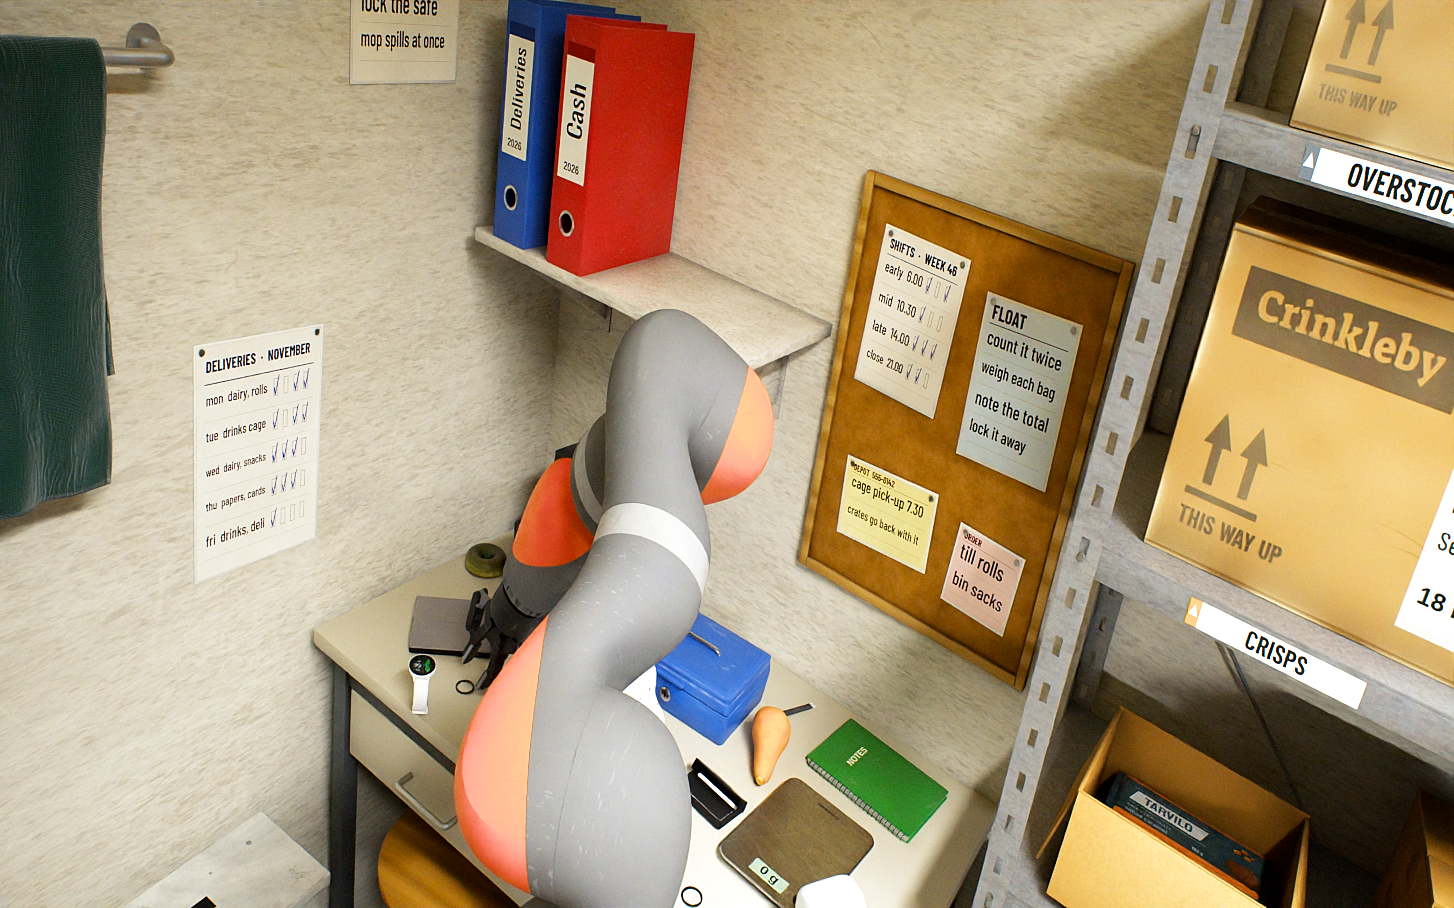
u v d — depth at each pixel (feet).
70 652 4.562
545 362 6.929
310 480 5.458
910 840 5.292
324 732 6.074
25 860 4.646
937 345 5.384
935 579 5.651
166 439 4.683
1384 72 3.061
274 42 4.610
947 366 5.383
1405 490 3.225
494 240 5.765
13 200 3.625
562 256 5.511
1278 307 3.321
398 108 5.301
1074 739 5.020
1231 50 3.102
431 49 5.371
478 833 3.072
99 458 4.161
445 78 5.505
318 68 4.837
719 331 5.223
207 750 5.365
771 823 5.093
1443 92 2.996
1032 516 5.273
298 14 4.674
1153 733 4.503
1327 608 3.408
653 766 3.102
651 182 5.868
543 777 3.012
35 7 3.762
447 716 5.328
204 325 4.692
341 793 5.975
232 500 5.070
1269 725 4.851
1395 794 4.605
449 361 6.131
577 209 5.394
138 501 4.647
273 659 5.584
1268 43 4.352
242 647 5.380
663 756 3.158
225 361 4.826
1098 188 4.839
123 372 4.423
